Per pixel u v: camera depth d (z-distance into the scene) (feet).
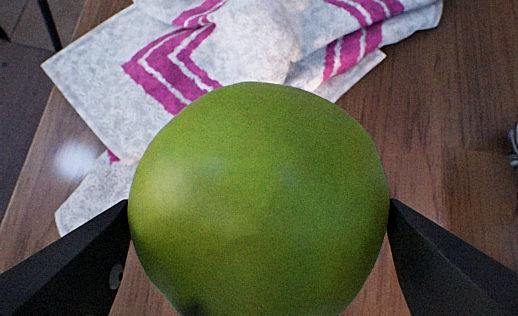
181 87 1.405
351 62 1.458
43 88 2.601
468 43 1.547
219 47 1.431
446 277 0.306
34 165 1.384
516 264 1.255
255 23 1.327
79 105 1.451
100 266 0.341
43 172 1.375
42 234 1.300
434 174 1.361
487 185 1.346
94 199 1.297
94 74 1.497
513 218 1.306
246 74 1.357
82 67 1.508
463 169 1.366
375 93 1.473
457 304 0.295
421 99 1.462
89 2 1.631
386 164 1.375
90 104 1.450
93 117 1.422
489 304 0.261
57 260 0.299
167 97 1.388
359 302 1.219
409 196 1.335
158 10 1.546
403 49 1.539
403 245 0.369
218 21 1.393
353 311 1.210
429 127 1.423
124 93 1.429
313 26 1.489
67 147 1.407
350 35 1.507
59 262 0.297
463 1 1.618
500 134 1.411
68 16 4.655
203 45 1.446
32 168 1.380
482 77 1.493
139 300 1.226
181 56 1.439
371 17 1.486
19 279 0.277
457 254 0.309
